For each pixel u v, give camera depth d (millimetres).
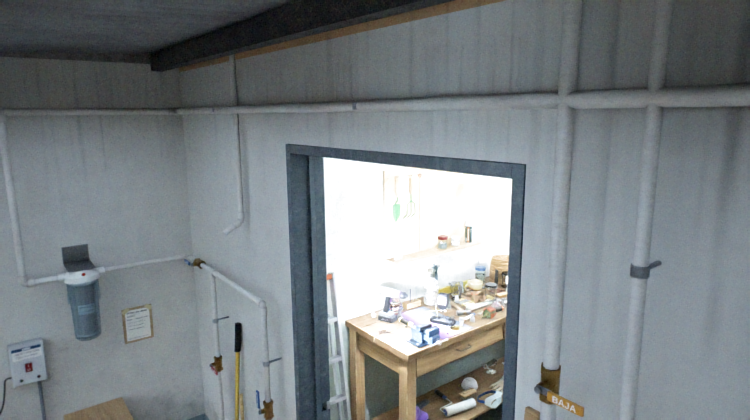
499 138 952
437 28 1043
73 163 2141
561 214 789
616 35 759
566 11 741
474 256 3868
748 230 656
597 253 824
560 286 811
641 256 700
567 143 770
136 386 2430
